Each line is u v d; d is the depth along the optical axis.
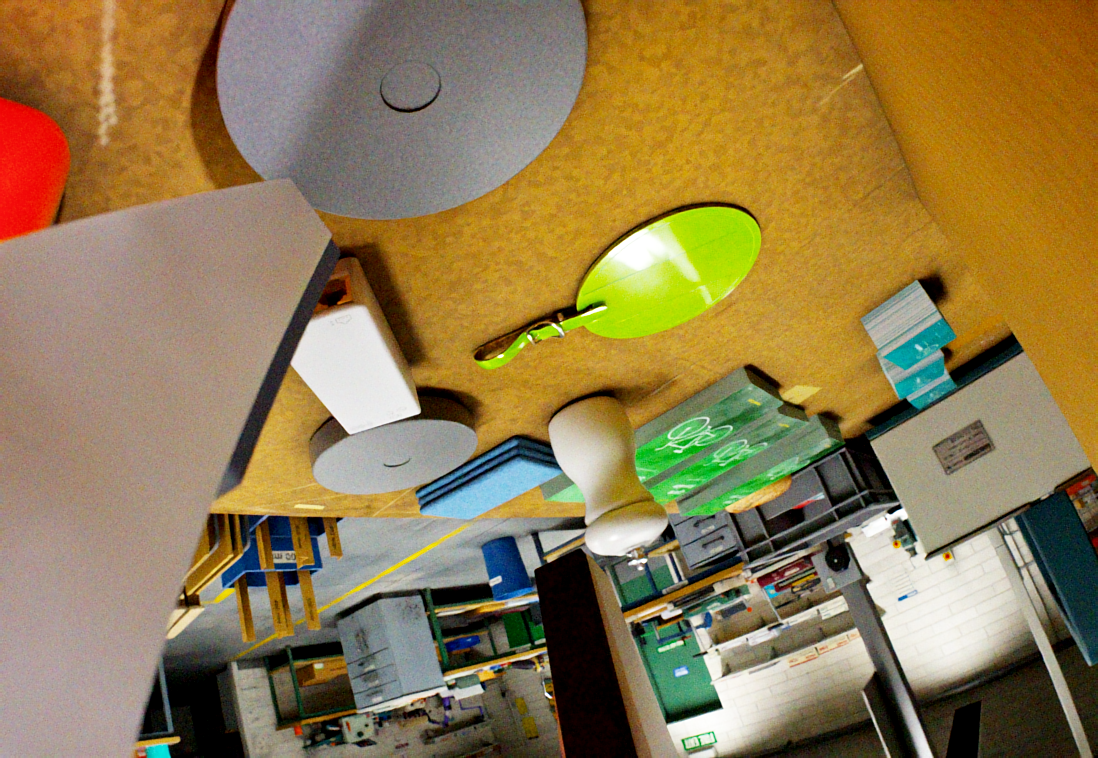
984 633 4.603
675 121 0.212
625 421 0.398
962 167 0.168
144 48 0.122
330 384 0.241
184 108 0.141
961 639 4.718
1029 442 0.657
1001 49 0.086
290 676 6.197
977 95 0.113
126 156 0.145
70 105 0.124
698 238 0.279
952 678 4.685
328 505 0.420
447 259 0.239
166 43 0.124
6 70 0.107
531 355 0.330
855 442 0.922
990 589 4.654
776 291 0.360
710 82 0.200
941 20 0.103
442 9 0.131
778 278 0.346
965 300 0.506
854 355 0.525
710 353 0.409
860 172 0.276
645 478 0.580
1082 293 0.125
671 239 0.272
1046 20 0.064
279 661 6.201
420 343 0.284
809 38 0.193
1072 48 0.063
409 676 4.477
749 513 0.932
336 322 0.208
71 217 0.152
